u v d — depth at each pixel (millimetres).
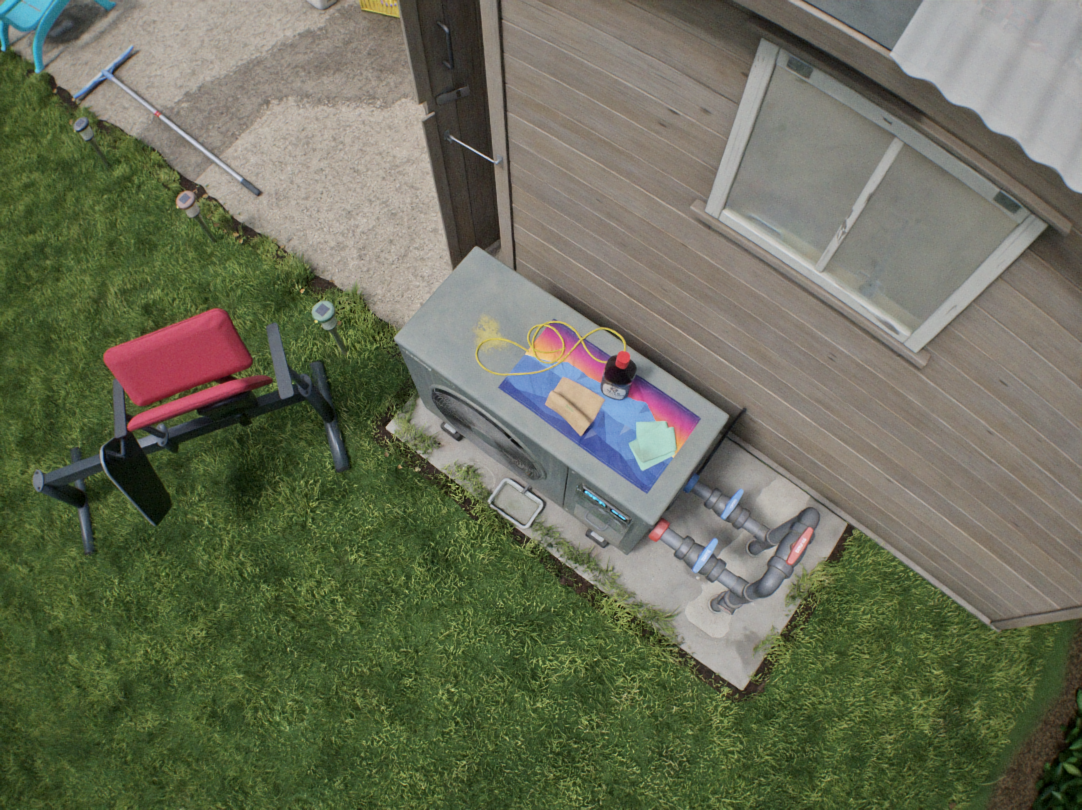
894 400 1988
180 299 3123
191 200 2894
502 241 2817
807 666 2638
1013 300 1387
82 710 2557
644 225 2133
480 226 2996
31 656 2643
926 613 2686
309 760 2545
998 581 2358
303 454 2923
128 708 2590
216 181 3355
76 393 3020
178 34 3721
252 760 2540
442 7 1885
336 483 2885
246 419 2644
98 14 3839
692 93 1565
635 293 2509
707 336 2425
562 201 2318
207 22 3742
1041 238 1211
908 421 2019
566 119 1946
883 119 1243
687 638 2670
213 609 2706
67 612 2708
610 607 2711
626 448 2156
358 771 2534
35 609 2709
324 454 2923
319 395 2742
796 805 2429
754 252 1841
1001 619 2560
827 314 1896
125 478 2270
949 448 1974
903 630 2636
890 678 2610
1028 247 1252
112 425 2954
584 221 2334
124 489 2237
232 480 2880
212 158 3359
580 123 1927
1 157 3496
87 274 3194
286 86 3541
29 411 2991
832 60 1234
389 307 3118
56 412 2992
